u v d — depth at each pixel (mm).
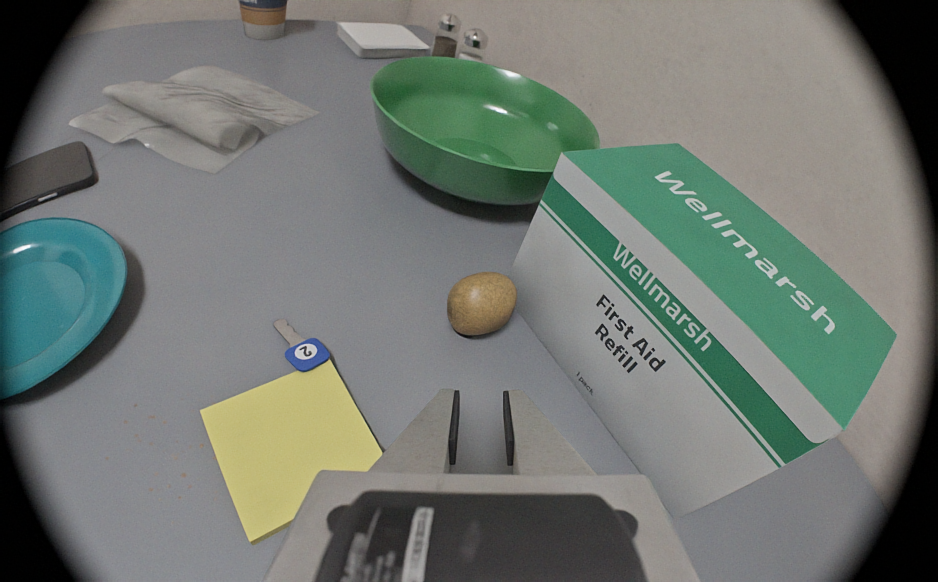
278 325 266
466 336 300
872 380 178
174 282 271
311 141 419
